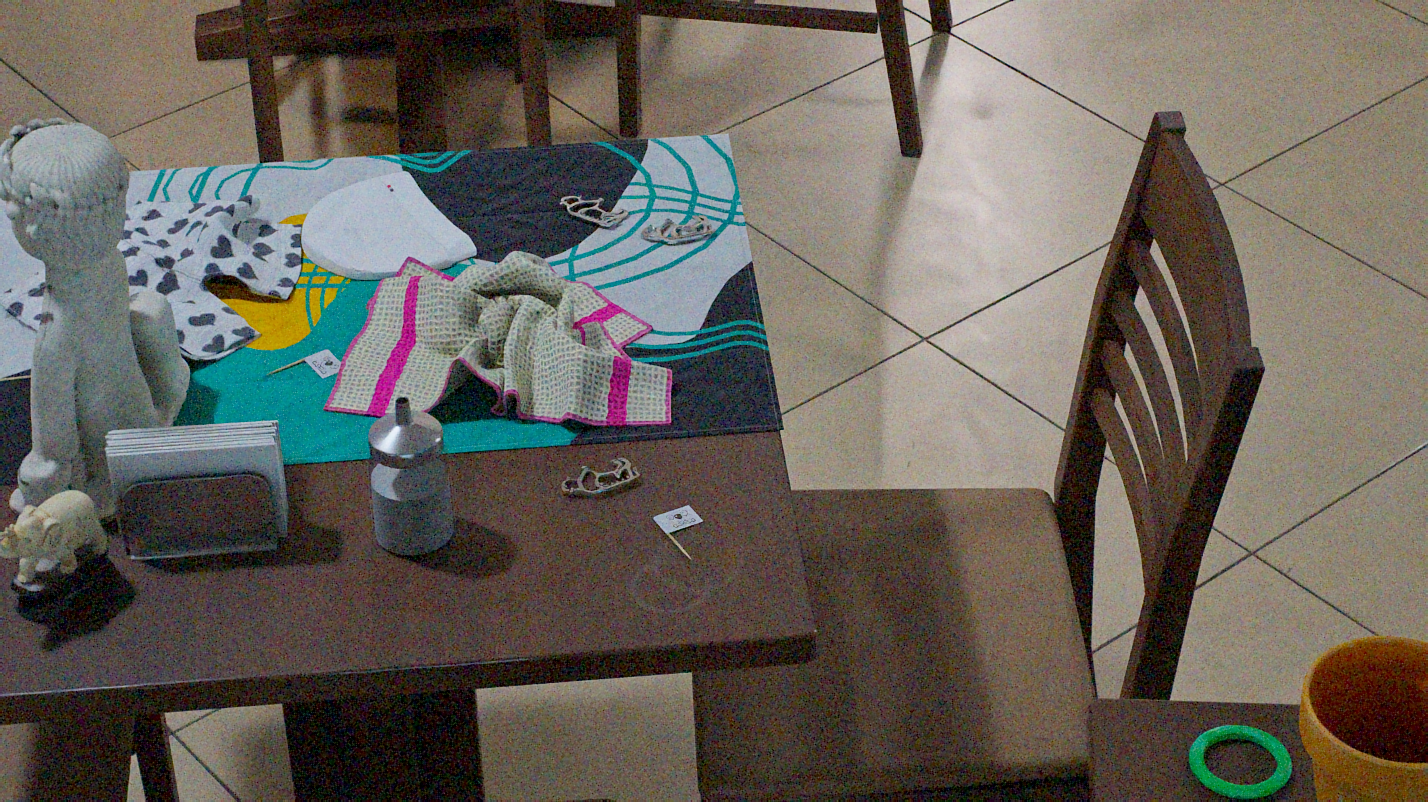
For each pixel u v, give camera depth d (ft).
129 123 14.773
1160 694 8.704
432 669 7.829
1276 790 7.380
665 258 9.341
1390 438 12.578
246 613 7.995
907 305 13.416
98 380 8.240
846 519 9.794
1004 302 13.426
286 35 14.032
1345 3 15.600
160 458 8.027
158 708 7.814
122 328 8.306
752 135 14.609
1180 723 7.602
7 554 7.807
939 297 13.464
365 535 8.256
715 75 15.081
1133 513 9.164
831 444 12.593
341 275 9.273
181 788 10.963
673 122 14.718
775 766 8.856
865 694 9.107
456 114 14.804
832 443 12.598
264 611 8.001
